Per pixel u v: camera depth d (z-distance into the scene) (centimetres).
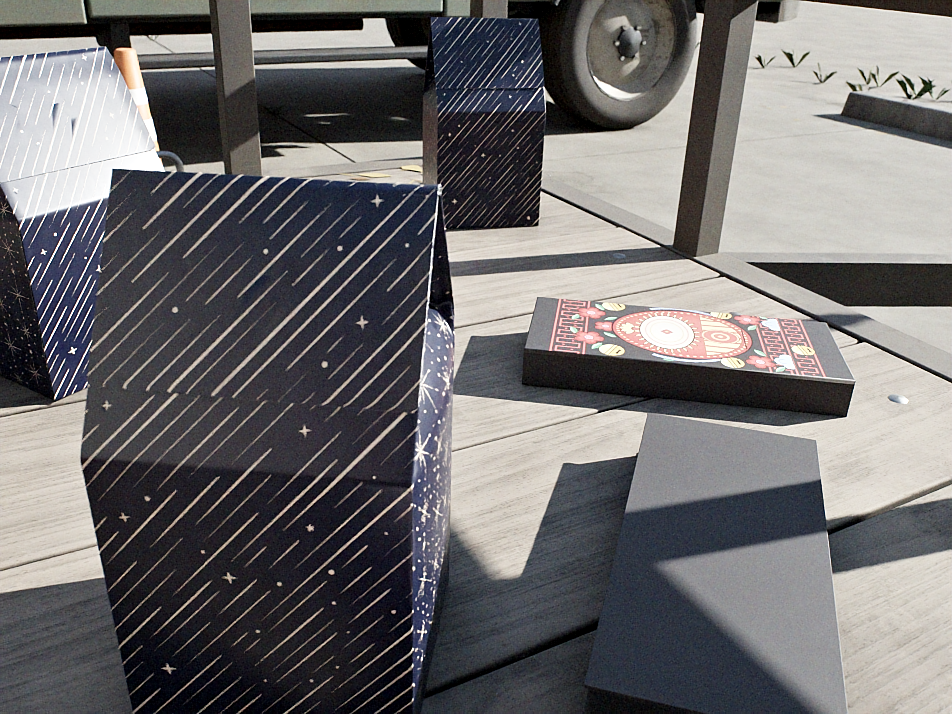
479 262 95.2
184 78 493.2
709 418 65.8
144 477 32.9
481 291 87.5
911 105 424.2
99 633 43.8
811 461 54.7
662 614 41.9
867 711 41.0
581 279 91.5
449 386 38.2
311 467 32.1
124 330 33.1
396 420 32.0
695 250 98.3
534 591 47.8
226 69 114.9
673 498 50.6
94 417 33.0
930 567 50.8
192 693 37.9
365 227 32.6
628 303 86.2
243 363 32.6
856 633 45.7
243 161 121.0
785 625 41.4
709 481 52.3
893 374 73.6
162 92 450.2
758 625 41.4
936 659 44.2
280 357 32.5
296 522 33.1
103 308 33.2
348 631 35.2
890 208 295.0
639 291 89.5
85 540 50.5
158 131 365.3
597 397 68.4
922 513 55.7
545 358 68.4
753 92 515.9
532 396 68.2
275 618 35.3
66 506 53.3
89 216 62.9
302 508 32.7
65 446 59.4
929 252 253.3
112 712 39.4
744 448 55.9
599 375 68.3
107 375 33.0
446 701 40.8
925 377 73.3
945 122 409.0
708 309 85.5
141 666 37.5
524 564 49.8
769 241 257.2
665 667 38.8
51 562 48.5
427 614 38.3
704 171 94.6
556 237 104.0
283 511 32.9
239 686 37.3
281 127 379.9
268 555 33.9
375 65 563.5
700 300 87.6
